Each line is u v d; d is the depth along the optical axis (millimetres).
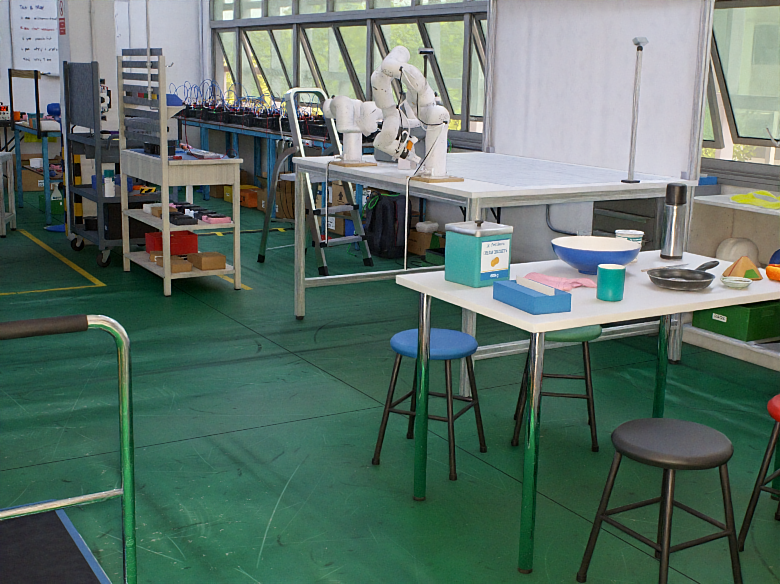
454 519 3219
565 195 4428
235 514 3220
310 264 7317
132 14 11677
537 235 7008
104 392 4381
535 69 5765
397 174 4785
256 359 4923
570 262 3277
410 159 4705
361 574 2857
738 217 5468
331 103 4863
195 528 3117
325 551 2988
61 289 6338
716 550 3048
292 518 3201
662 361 3815
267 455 3714
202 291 6371
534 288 2864
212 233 8503
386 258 7609
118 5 11567
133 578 2059
